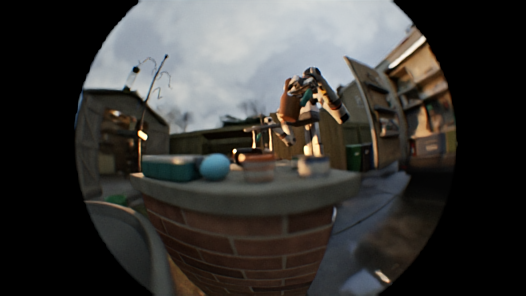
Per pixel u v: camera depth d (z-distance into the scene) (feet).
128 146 8.019
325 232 0.517
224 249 0.499
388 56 1.810
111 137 4.306
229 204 0.458
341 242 1.624
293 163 0.998
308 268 0.460
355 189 0.464
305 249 0.499
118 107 2.503
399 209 1.304
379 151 2.404
